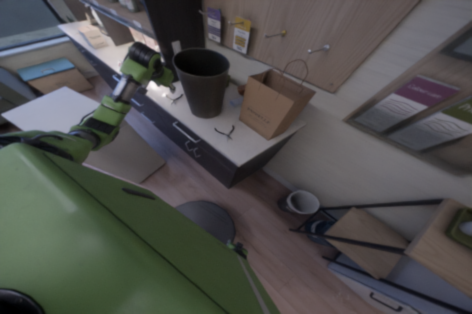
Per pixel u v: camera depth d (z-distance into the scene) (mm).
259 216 1353
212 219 1108
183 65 670
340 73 541
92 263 84
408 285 725
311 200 1199
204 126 796
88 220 96
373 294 818
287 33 565
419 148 521
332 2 435
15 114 821
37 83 1866
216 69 688
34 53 1896
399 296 709
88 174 160
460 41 346
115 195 151
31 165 115
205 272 113
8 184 108
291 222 1328
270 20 573
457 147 471
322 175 1019
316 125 777
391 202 759
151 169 1457
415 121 495
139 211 151
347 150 756
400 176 667
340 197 1053
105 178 191
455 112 410
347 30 454
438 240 495
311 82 630
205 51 643
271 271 1154
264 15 575
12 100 1579
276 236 1273
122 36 1199
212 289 95
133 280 80
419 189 651
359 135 664
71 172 133
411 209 744
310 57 569
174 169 1590
